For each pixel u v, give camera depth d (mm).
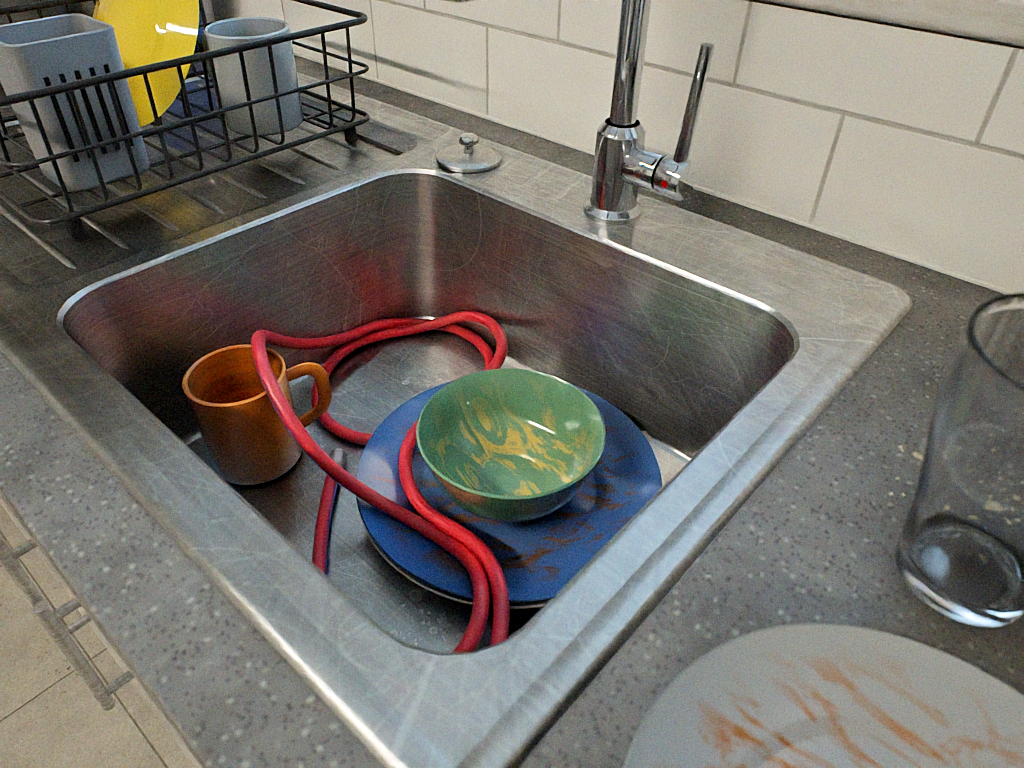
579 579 353
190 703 305
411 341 794
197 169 677
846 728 293
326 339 738
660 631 334
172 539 371
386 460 619
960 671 300
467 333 786
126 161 646
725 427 439
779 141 633
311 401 703
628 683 314
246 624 334
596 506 596
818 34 571
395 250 773
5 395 457
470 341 785
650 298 612
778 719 292
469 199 710
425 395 677
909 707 295
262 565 357
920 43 528
